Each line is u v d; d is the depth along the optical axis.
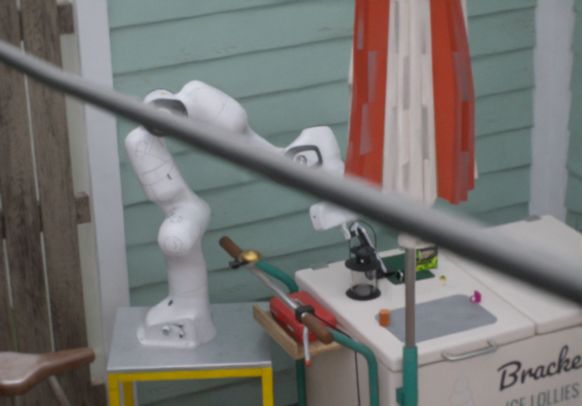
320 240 5.053
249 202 4.894
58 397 3.907
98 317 4.856
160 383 4.987
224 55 4.671
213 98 4.110
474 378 4.087
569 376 4.230
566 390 4.242
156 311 4.321
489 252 0.241
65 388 4.857
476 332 4.062
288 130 4.856
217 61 4.681
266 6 4.688
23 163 4.535
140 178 4.162
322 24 4.782
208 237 4.880
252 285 5.005
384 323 4.096
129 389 4.621
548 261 0.229
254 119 4.797
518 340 4.120
